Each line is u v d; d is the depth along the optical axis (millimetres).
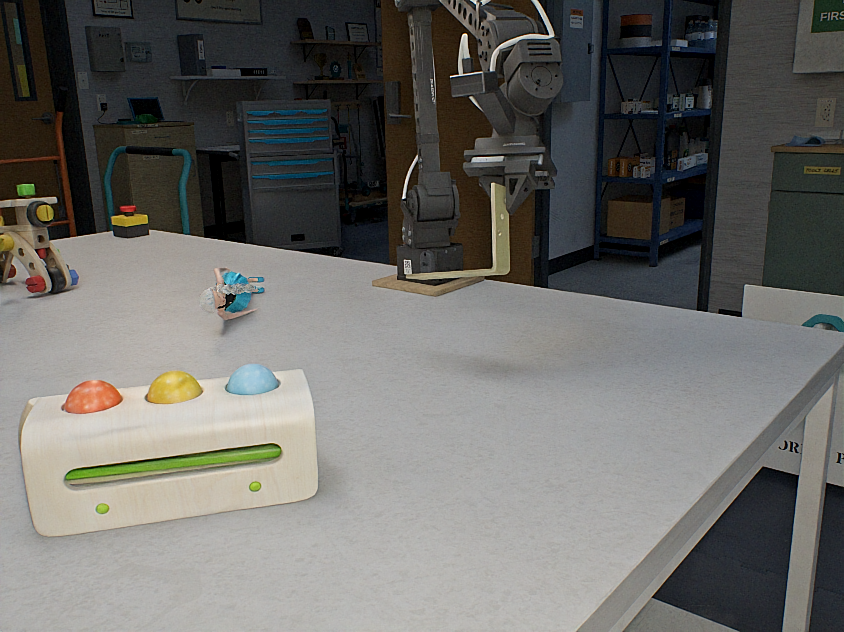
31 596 604
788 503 2210
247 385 727
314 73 7289
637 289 4628
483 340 1195
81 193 5772
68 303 1470
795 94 3406
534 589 597
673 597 1814
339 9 7412
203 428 692
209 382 757
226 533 683
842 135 3274
